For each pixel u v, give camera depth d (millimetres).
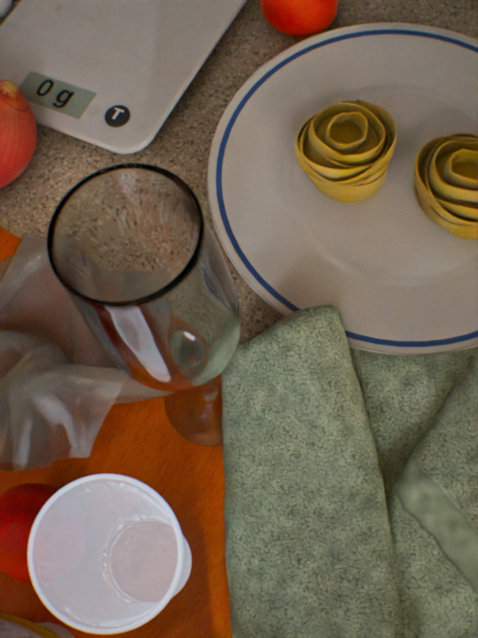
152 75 505
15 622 354
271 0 495
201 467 424
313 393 389
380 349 420
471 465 370
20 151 463
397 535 363
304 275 448
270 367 404
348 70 499
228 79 519
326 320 398
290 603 353
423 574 353
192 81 522
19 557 367
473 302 431
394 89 495
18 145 460
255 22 537
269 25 534
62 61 518
